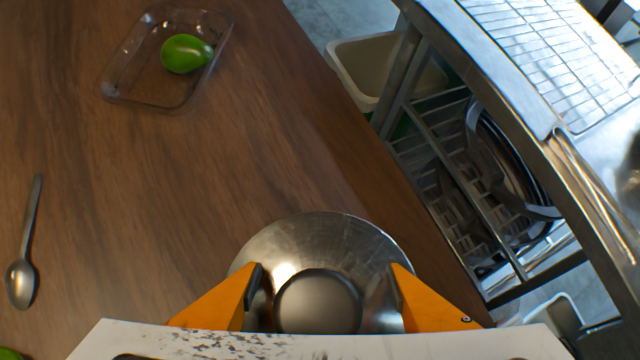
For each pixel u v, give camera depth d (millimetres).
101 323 79
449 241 818
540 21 607
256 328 172
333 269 176
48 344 379
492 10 631
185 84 580
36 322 387
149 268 446
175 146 528
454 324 119
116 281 432
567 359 65
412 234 517
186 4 670
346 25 1837
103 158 504
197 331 80
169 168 512
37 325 386
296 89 604
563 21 672
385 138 905
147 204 484
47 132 508
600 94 543
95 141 514
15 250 422
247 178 522
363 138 578
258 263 173
